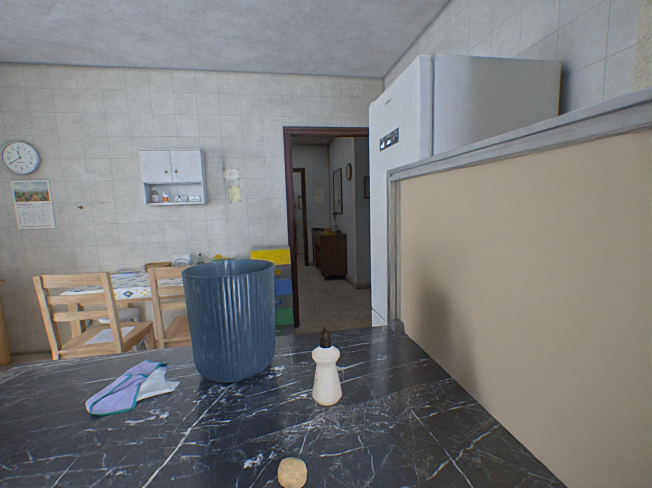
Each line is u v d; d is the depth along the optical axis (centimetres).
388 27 221.8
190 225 295.8
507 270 60.4
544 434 53.7
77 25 207.2
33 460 58.6
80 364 95.4
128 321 248.7
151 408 73.1
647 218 37.2
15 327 279.5
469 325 73.4
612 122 36.9
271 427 65.6
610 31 105.1
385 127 144.3
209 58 259.1
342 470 54.4
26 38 220.3
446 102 113.1
